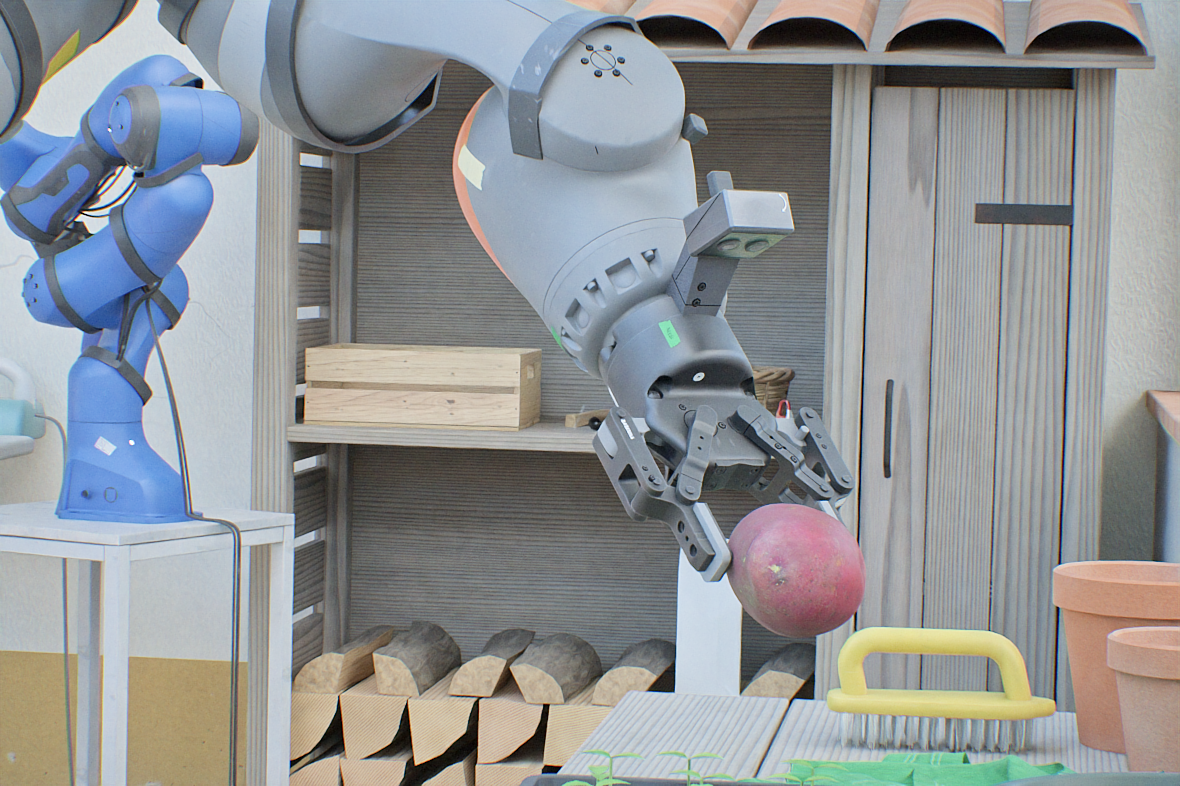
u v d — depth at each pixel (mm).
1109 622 2043
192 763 4978
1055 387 4262
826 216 4760
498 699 4494
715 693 4547
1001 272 4723
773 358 4784
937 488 4295
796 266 4771
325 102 1664
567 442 4374
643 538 4830
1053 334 4259
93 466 4217
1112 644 1913
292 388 4459
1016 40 4277
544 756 4466
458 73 4839
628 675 4449
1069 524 4265
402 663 4500
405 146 4858
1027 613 4284
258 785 4465
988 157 4261
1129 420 4718
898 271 4288
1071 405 4256
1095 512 4259
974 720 2053
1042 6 4407
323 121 1679
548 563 4856
